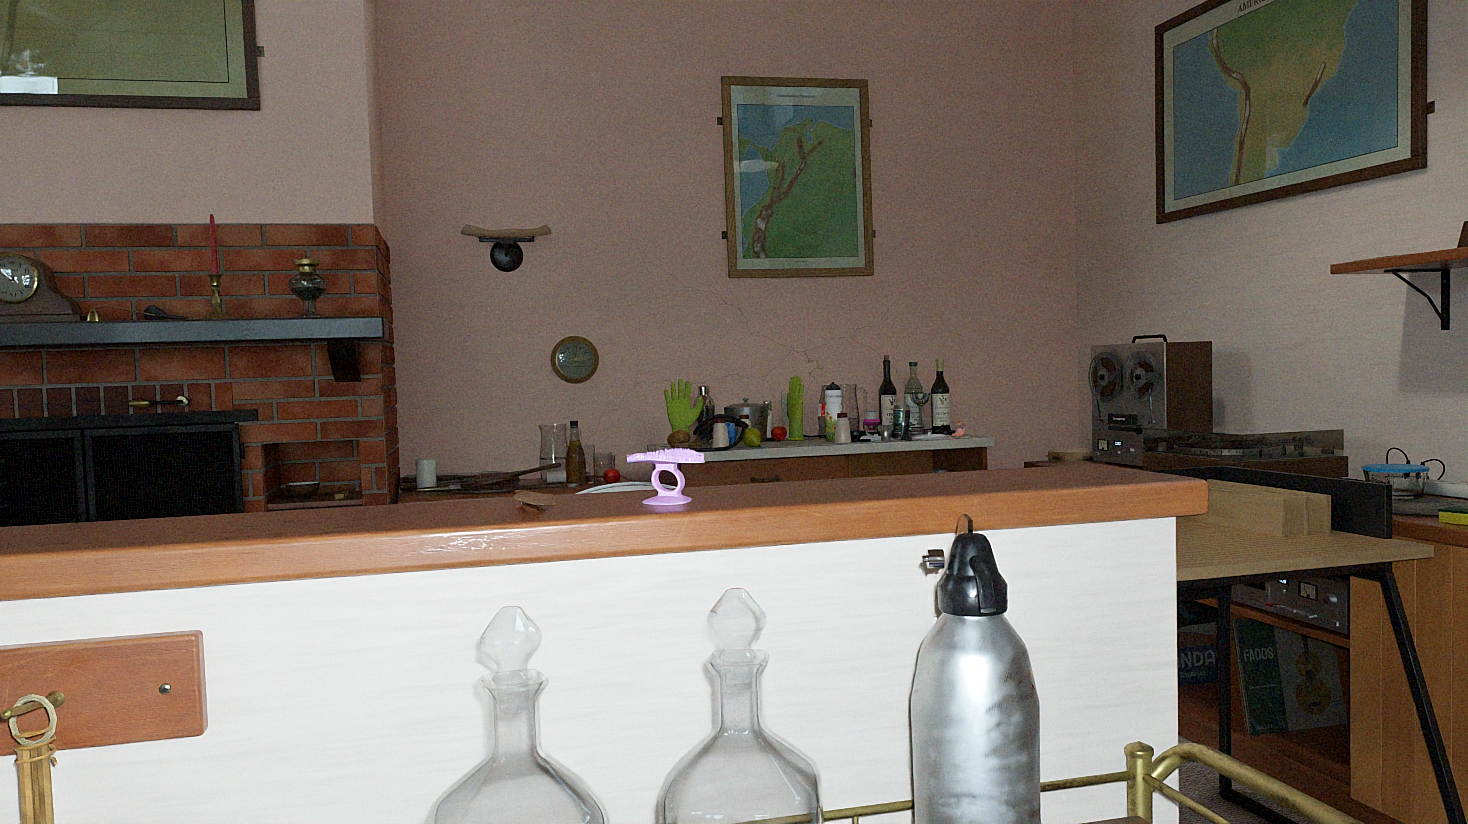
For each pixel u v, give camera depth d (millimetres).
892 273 4473
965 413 4577
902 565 985
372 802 885
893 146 4451
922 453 4511
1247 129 3607
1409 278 3026
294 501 3467
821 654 970
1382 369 3129
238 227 3330
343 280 3408
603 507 962
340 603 872
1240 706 3113
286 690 865
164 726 826
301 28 3353
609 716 928
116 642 817
